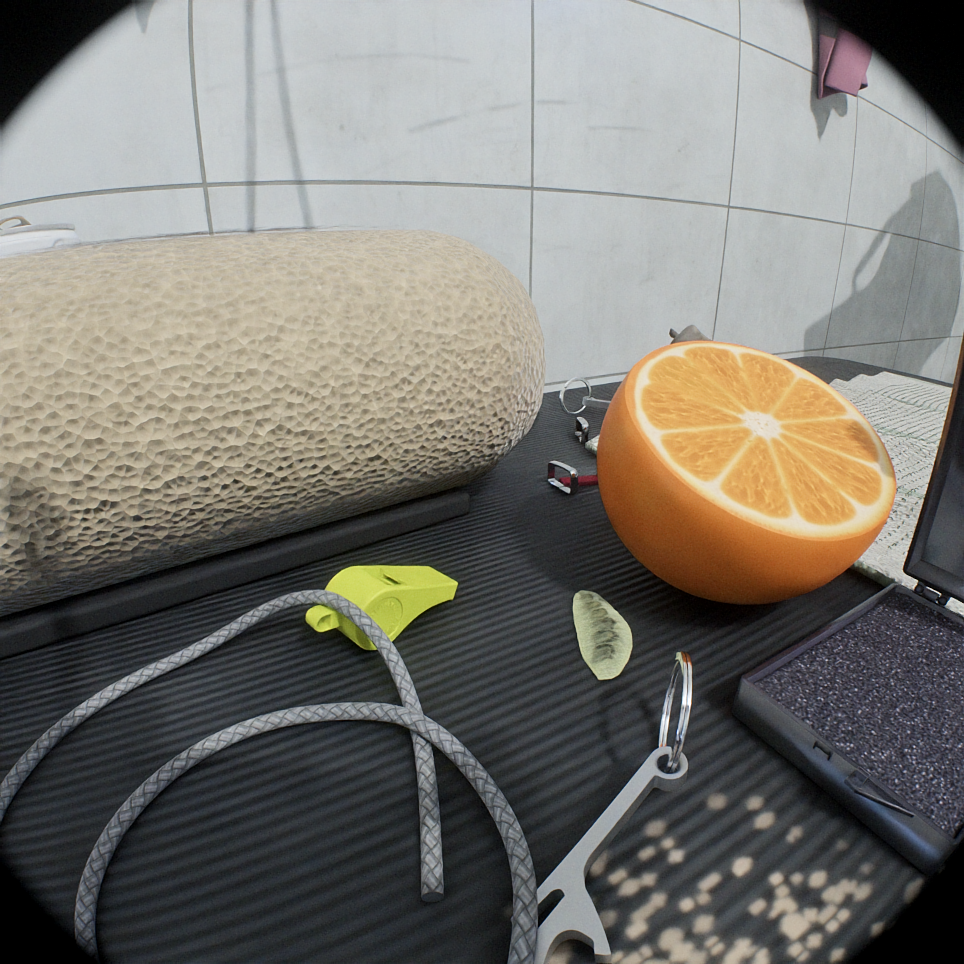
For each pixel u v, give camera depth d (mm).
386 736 138
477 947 91
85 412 139
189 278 160
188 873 102
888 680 132
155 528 164
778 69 574
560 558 218
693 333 432
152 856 105
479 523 248
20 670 156
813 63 596
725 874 101
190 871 103
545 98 466
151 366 148
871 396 428
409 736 138
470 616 184
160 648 169
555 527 243
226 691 152
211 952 87
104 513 150
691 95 535
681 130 546
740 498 143
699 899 96
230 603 193
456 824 115
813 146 650
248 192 389
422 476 221
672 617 181
